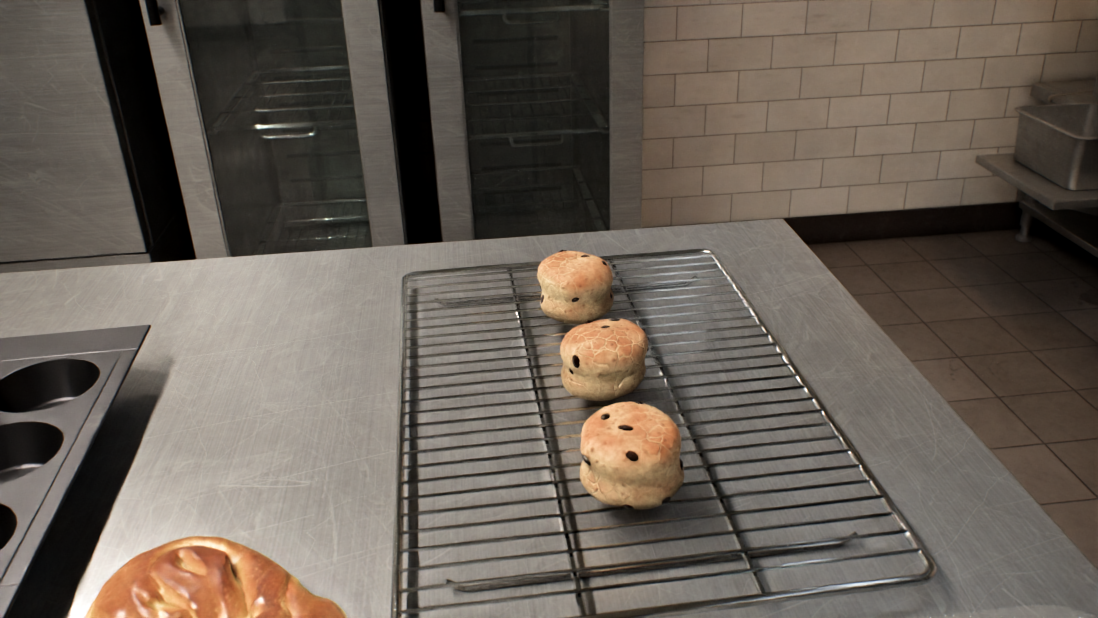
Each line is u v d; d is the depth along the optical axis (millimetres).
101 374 692
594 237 982
